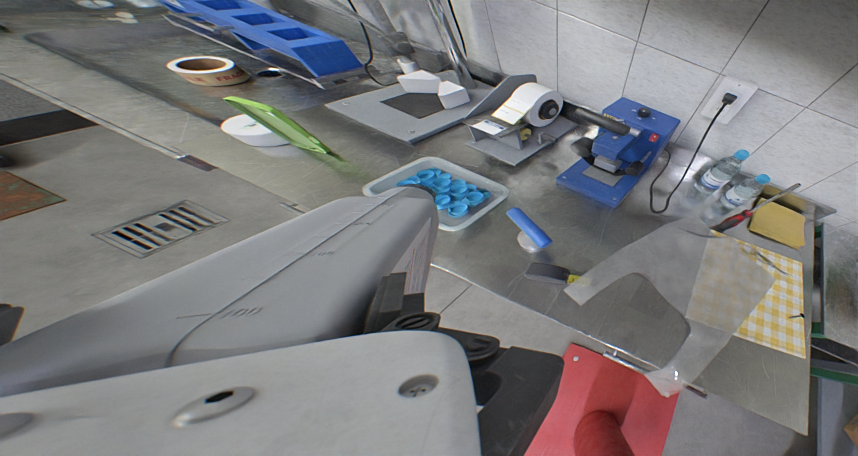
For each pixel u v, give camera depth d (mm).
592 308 475
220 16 638
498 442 53
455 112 701
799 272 642
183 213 1043
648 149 646
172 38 762
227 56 774
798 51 462
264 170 497
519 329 1057
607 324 463
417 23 755
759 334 516
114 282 872
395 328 75
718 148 718
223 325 73
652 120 612
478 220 533
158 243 1015
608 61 622
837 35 424
